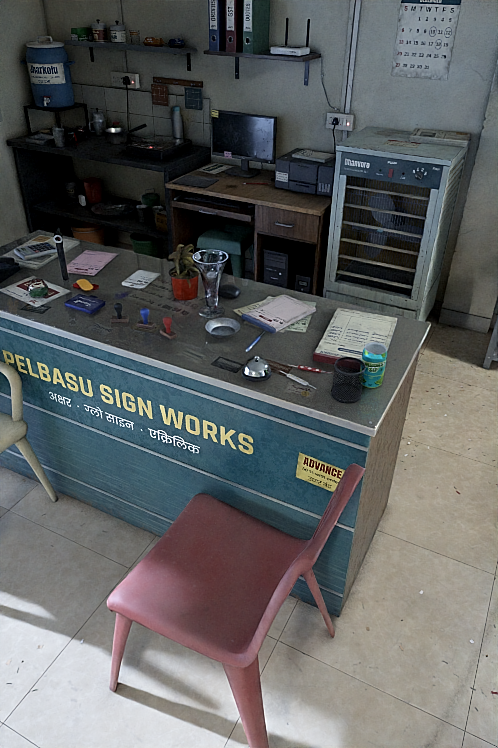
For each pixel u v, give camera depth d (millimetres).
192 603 1536
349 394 1543
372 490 1865
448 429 2818
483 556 2202
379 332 1830
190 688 1778
